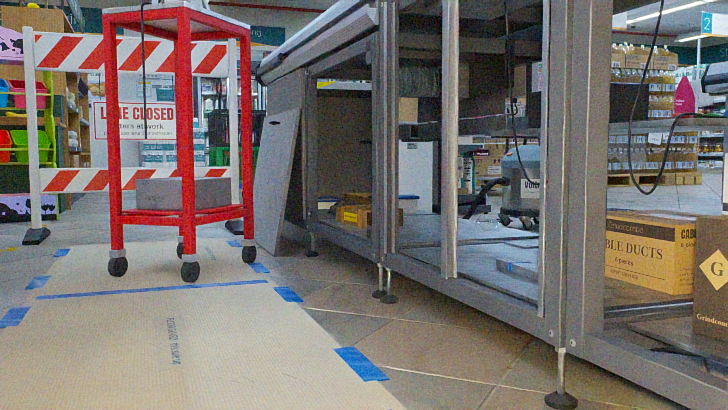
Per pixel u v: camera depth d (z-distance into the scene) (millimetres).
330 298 1776
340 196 3351
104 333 1433
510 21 1793
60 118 4436
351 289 1892
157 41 3131
